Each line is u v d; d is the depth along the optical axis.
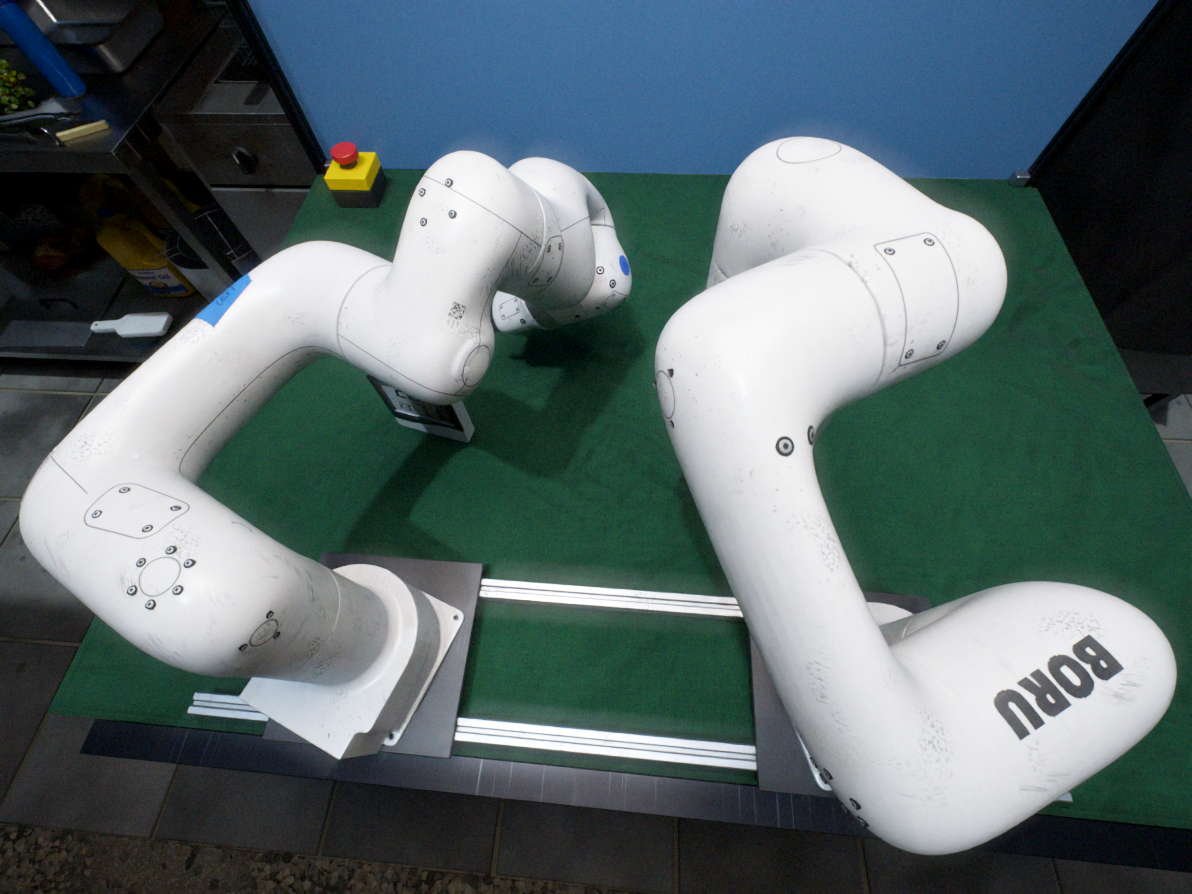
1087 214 1.232
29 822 1.242
